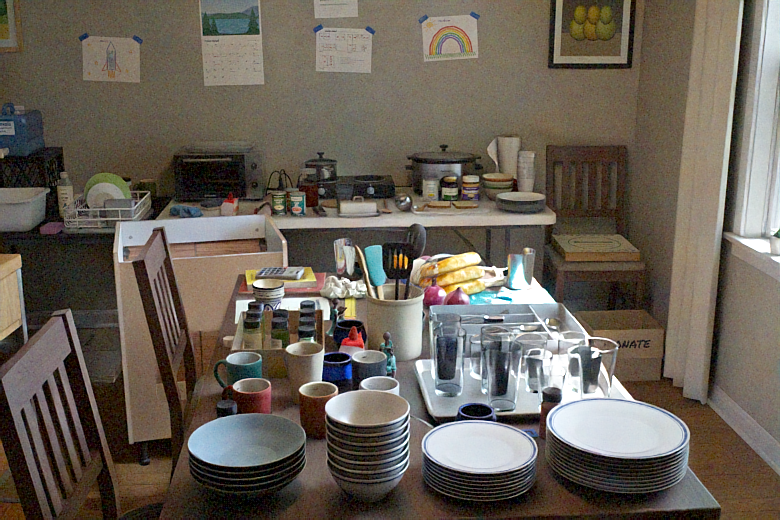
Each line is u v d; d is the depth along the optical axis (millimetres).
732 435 3537
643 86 4600
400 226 3999
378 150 4662
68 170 4571
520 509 1586
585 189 4798
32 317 4745
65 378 1947
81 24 4391
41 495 1694
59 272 4706
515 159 4520
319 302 2744
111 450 3411
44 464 1764
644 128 4599
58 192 4067
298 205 3973
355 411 1656
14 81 4437
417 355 2294
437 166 4375
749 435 3475
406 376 2180
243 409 1853
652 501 1612
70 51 4420
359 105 4594
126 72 4464
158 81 4489
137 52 4443
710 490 3122
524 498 1623
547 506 1596
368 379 1916
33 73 4434
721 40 3418
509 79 4615
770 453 3310
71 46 4414
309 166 4401
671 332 3976
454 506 1596
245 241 3679
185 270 3141
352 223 3975
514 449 1676
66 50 4417
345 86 4564
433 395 2066
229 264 3177
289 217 3977
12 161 4060
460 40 4544
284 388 2108
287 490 1650
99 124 4523
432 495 1633
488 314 2568
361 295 2777
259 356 2045
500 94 4632
